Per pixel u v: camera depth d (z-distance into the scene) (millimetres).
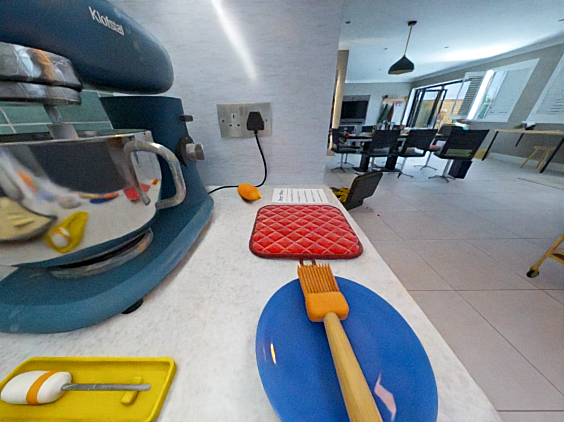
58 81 164
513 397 789
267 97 482
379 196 2782
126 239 210
